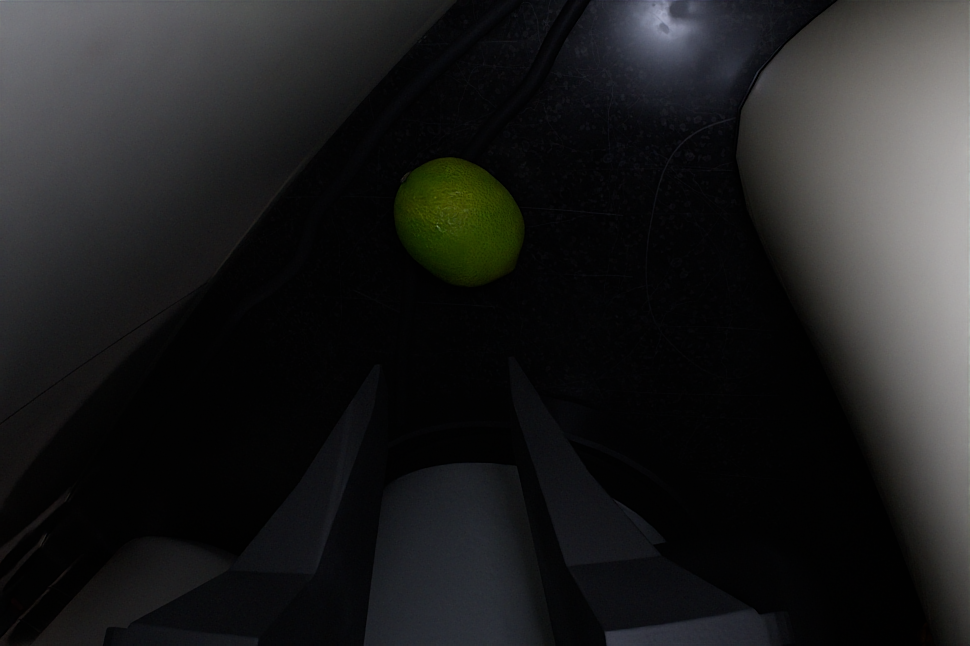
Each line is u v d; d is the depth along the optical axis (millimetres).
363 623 116
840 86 83
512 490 197
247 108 133
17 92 61
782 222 105
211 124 125
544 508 101
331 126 206
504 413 219
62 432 245
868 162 66
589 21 163
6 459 191
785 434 205
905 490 54
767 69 135
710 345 199
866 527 211
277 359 267
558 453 108
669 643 64
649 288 197
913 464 50
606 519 95
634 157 179
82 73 71
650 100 169
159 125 105
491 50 177
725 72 158
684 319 198
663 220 185
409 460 239
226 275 254
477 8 171
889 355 55
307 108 168
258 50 111
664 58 162
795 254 99
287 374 269
